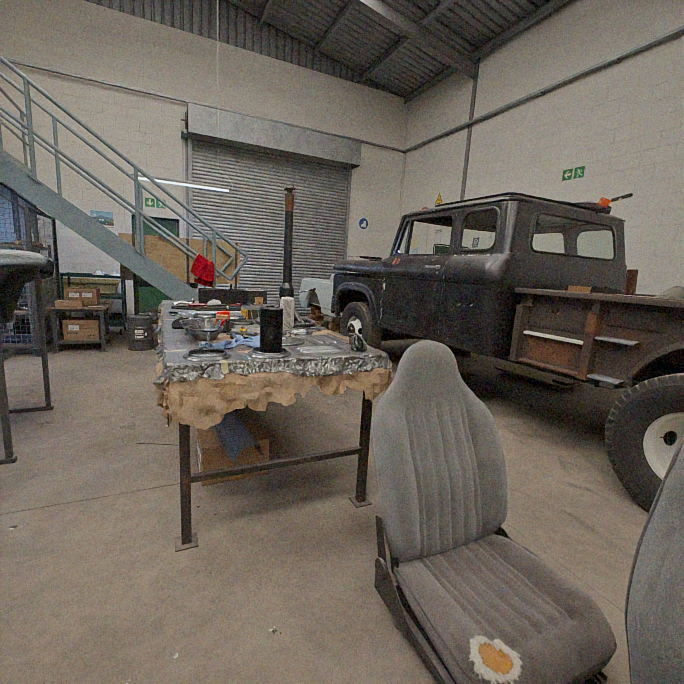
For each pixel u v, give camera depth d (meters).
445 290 3.468
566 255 3.288
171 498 1.912
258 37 8.064
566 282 3.357
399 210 10.211
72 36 6.752
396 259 4.118
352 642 1.228
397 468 1.260
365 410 1.866
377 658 1.182
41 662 1.112
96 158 7.229
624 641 1.290
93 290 4.814
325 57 8.727
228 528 1.721
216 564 1.512
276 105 8.419
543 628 1.066
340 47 8.368
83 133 7.075
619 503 2.110
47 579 1.395
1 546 1.536
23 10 6.424
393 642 1.237
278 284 9.127
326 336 2.159
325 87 8.798
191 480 1.563
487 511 1.421
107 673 1.093
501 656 0.997
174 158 7.778
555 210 3.190
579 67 5.836
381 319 4.449
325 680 1.110
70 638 1.186
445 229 8.663
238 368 1.506
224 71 7.863
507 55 7.019
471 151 7.884
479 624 1.073
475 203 3.281
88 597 1.332
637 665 0.562
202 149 7.893
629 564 1.650
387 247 10.307
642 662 0.554
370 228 9.980
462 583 1.227
